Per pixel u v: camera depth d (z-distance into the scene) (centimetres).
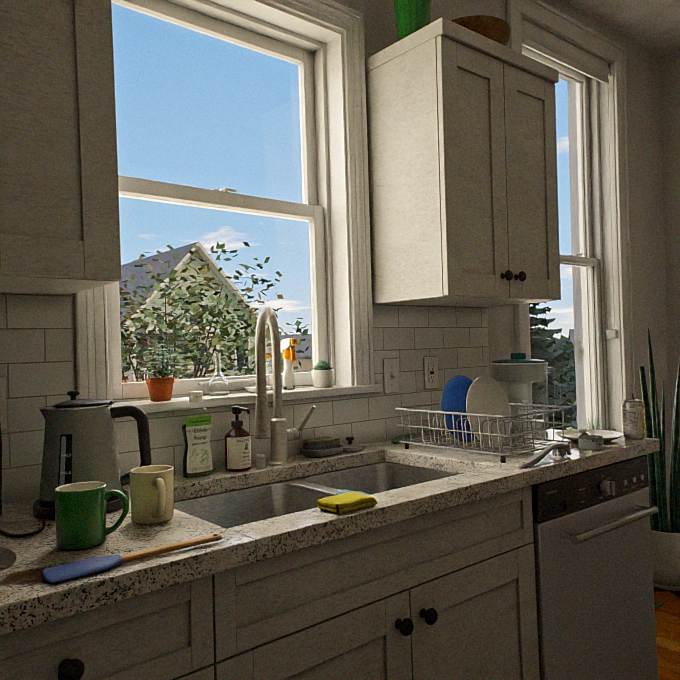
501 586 156.0
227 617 107.0
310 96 215.1
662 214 355.0
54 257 117.8
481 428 181.8
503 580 155.3
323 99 212.7
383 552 131.3
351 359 207.0
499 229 204.9
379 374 213.5
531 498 163.8
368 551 128.7
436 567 140.3
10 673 87.0
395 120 203.2
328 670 121.4
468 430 191.3
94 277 122.2
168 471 120.2
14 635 86.7
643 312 338.0
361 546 126.5
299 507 167.2
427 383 227.7
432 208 191.9
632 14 310.2
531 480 158.0
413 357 224.2
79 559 99.9
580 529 175.9
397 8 206.9
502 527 157.0
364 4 215.0
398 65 201.8
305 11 197.9
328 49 212.7
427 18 206.0
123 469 157.3
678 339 350.9
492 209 203.6
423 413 226.7
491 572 152.5
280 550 110.0
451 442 192.3
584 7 301.7
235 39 197.3
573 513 174.1
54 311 148.1
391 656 130.8
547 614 164.5
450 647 143.5
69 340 150.0
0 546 108.6
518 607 159.6
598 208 326.3
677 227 350.5
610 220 324.1
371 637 127.5
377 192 210.0
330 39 211.0
